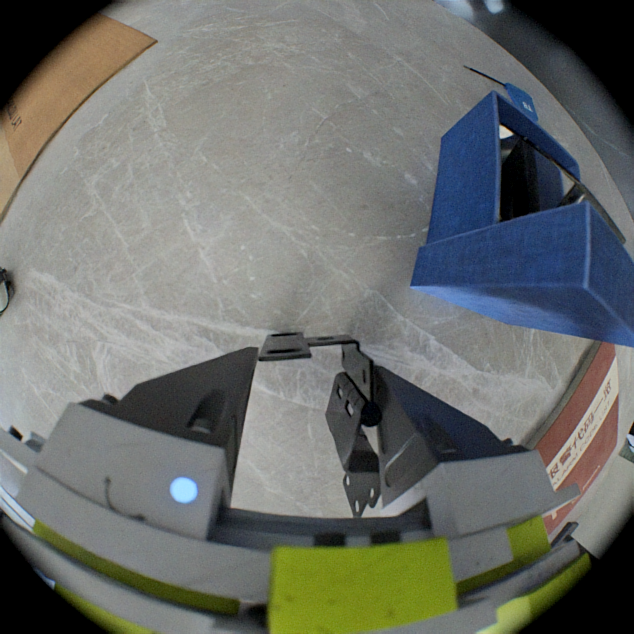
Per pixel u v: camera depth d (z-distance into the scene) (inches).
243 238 5.23
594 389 6.55
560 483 6.94
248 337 5.43
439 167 5.33
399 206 5.48
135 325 5.14
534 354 6.30
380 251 5.53
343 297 5.55
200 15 4.23
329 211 5.35
